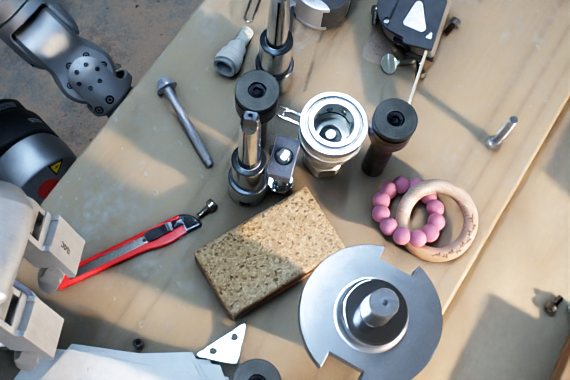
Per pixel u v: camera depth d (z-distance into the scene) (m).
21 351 0.475
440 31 0.698
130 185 0.670
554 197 0.732
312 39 0.722
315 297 0.525
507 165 0.692
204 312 0.639
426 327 0.522
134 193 0.668
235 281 0.619
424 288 0.530
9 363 0.620
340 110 0.617
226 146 0.686
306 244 0.631
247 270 0.622
